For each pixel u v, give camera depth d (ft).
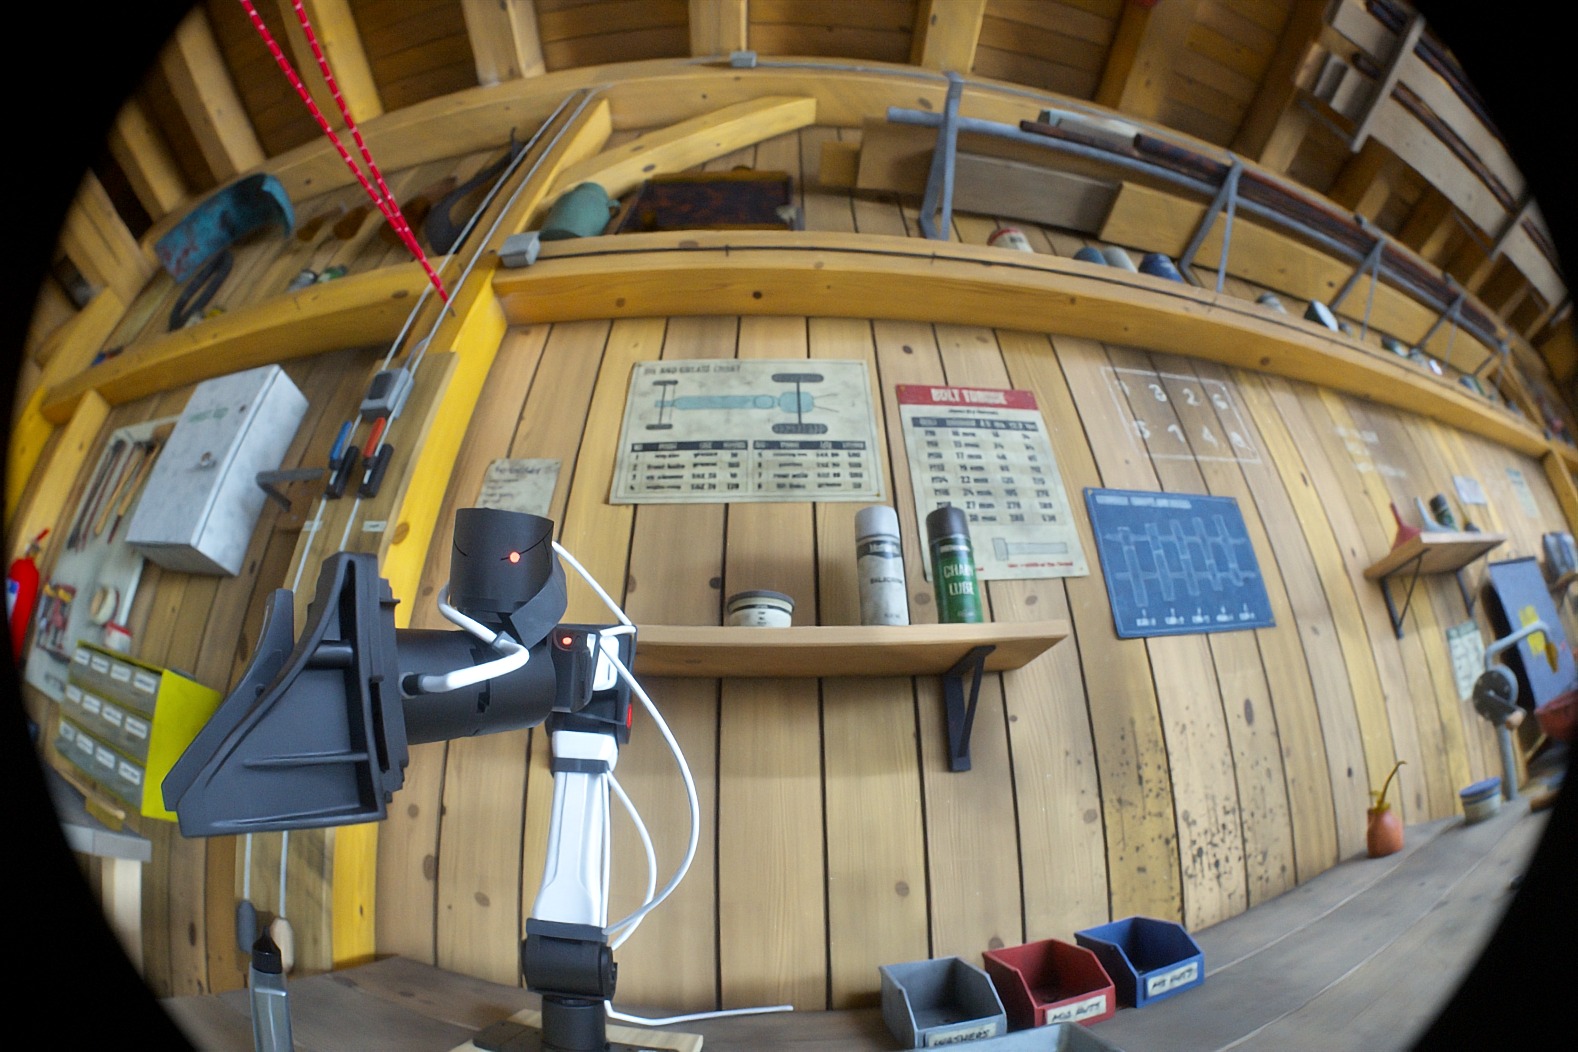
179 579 2.516
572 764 1.629
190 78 3.081
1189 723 2.535
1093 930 1.896
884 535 2.563
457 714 0.733
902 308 3.727
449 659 0.741
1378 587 2.999
